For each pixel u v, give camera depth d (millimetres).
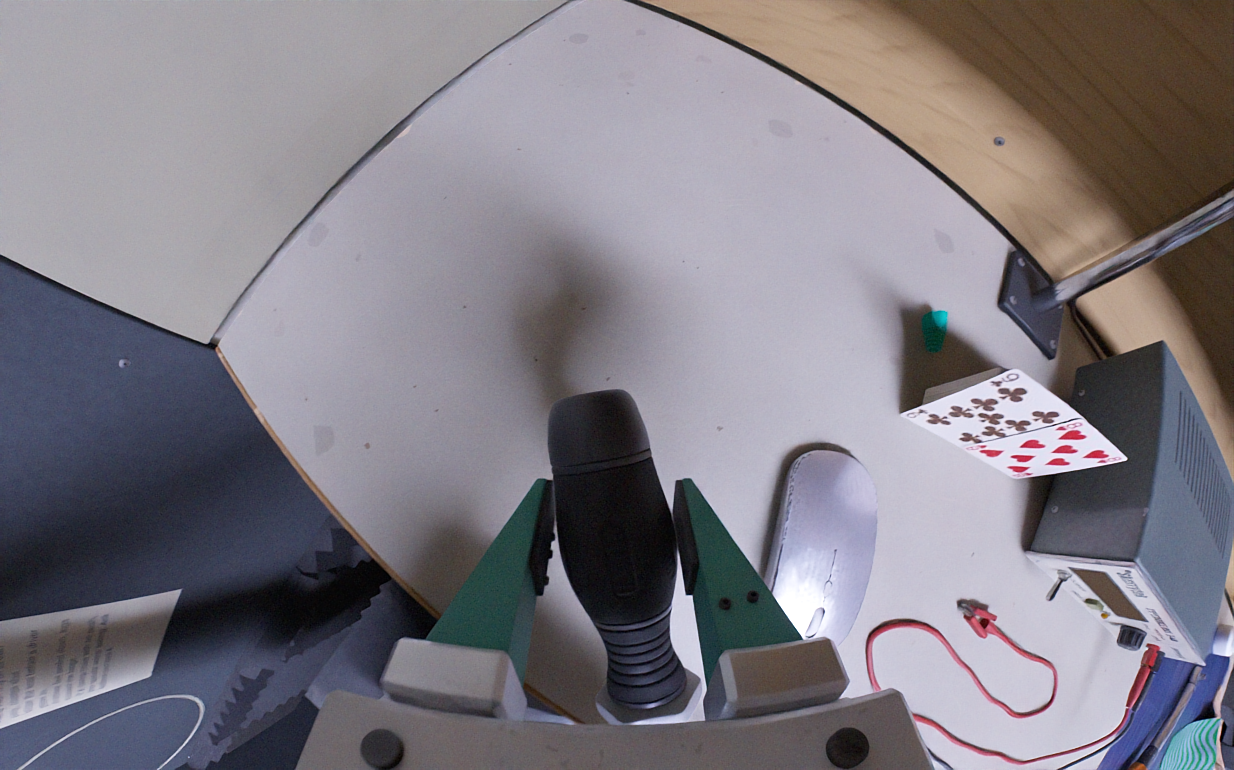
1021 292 228
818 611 170
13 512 85
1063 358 225
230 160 169
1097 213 169
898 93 233
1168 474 110
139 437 190
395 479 207
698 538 95
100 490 162
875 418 215
